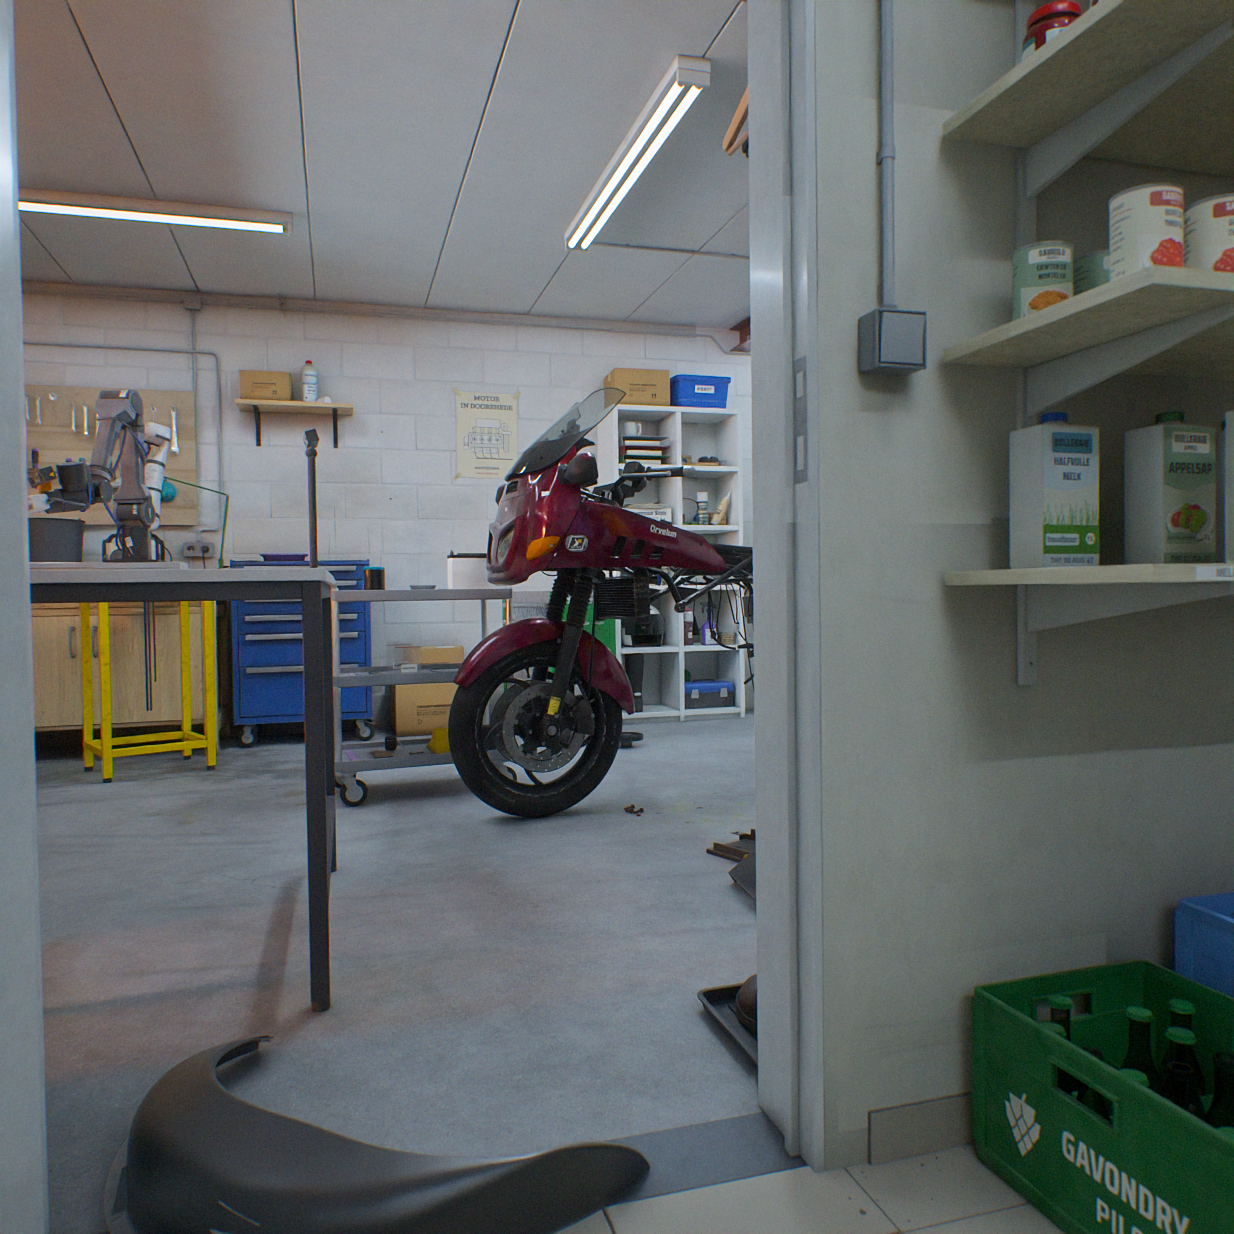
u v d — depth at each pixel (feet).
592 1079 5.031
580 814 10.976
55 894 8.289
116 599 5.533
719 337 19.877
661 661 19.548
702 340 19.771
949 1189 4.076
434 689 17.220
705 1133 4.516
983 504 4.370
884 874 4.264
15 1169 3.101
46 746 16.526
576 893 8.120
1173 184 3.381
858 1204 3.985
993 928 4.433
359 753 12.394
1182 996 4.354
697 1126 4.576
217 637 16.715
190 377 17.043
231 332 17.220
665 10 8.923
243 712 15.892
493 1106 4.781
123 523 8.170
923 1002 4.335
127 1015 5.876
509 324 18.636
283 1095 4.913
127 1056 5.353
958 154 4.294
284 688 16.066
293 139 11.355
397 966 6.588
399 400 18.077
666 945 6.907
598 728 11.114
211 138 11.302
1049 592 4.262
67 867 9.111
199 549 16.986
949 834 4.355
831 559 4.157
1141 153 4.402
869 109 4.163
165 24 9.034
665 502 19.110
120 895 8.236
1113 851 4.619
